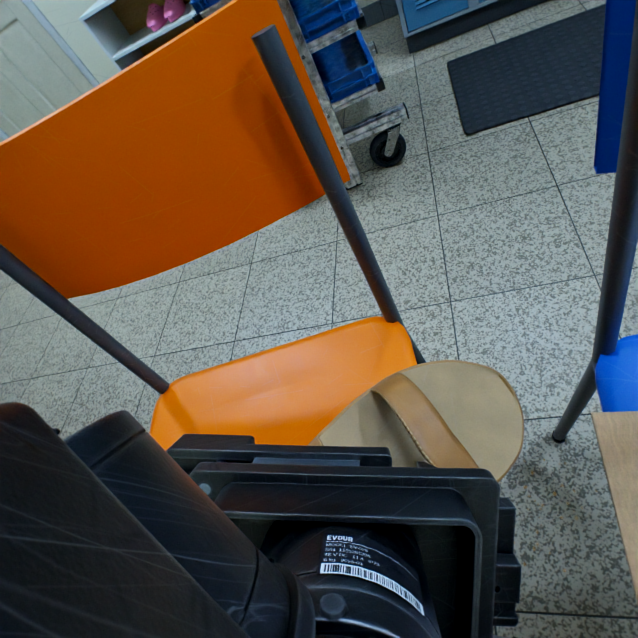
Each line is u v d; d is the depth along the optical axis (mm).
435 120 1518
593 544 681
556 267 992
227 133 373
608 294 354
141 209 414
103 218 421
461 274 1091
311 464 151
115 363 1468
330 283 1263
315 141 363
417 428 226
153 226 429
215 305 1423
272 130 379
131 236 438
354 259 1280
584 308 910
